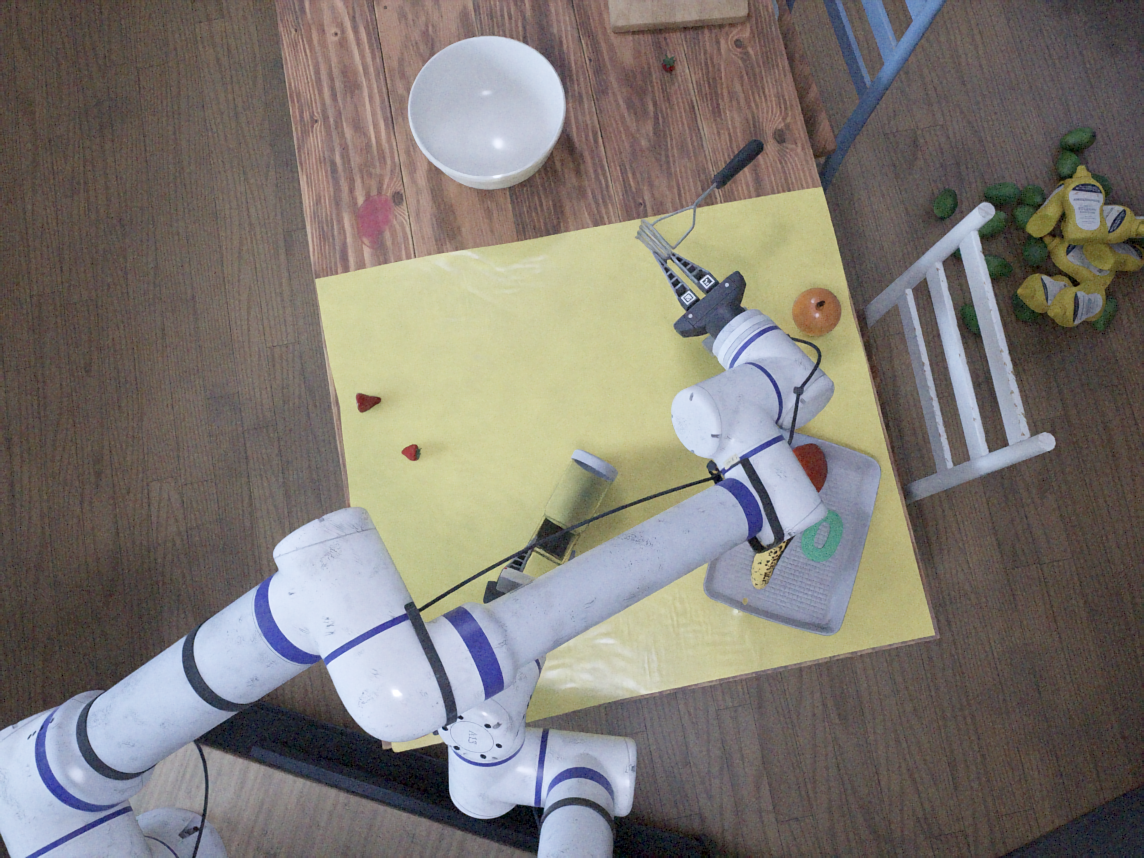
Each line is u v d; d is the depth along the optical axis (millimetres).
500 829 1981
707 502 1280
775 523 1296
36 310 2482
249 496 2378
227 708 1188
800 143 1732
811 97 2078
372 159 1735
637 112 1748
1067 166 2470
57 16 2654
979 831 2203
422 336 1667
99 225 2527
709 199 1712
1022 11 2622
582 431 1630
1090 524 2341
